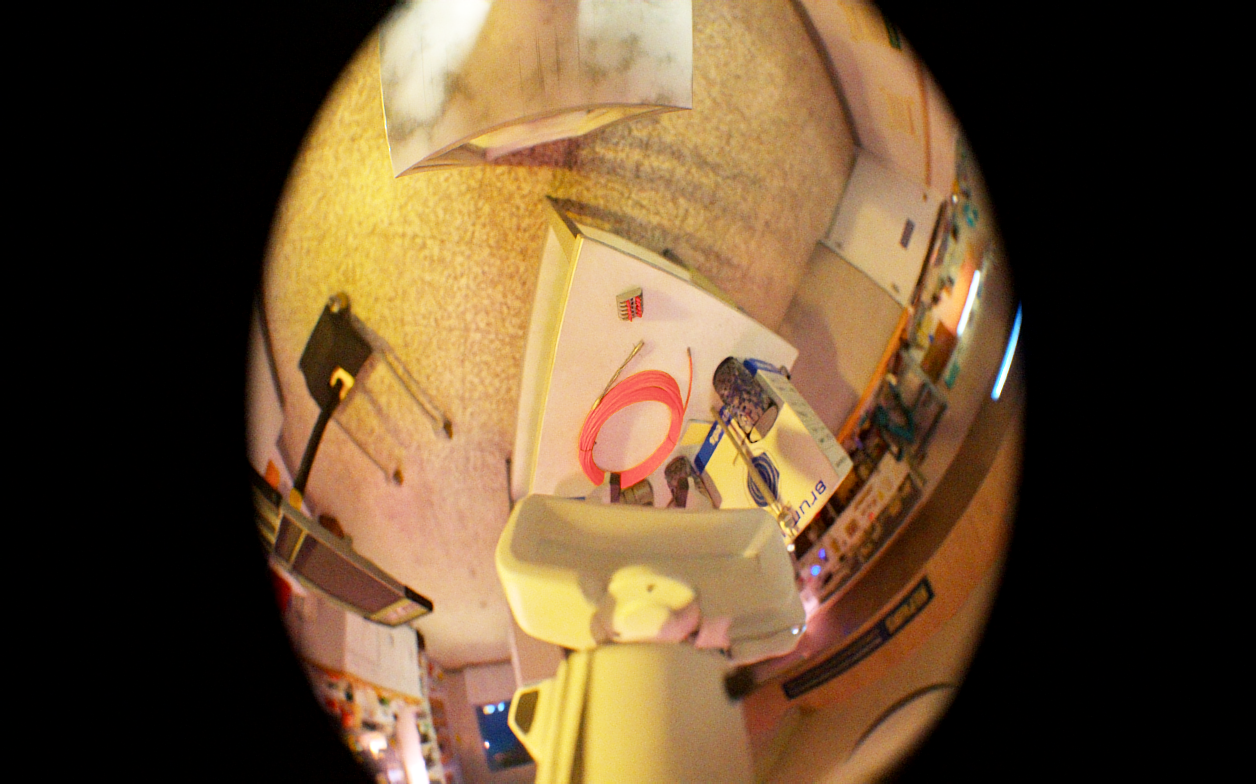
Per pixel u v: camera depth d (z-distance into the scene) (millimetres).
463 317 880
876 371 1166
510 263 870
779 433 464
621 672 68
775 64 689
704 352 471
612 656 74
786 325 1810
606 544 147
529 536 144
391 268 609
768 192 1148
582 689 66
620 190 899
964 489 923
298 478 270
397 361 792
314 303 410
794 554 3274
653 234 1068
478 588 2095
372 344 684
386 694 898
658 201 986
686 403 527
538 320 822
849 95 722
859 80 554
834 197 1337
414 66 86
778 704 2112
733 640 109
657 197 974
